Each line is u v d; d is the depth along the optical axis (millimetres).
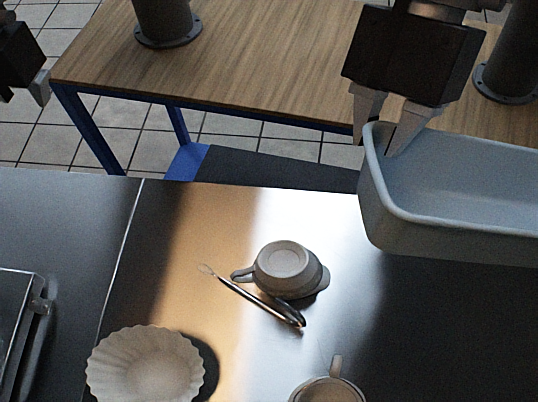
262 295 798
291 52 1009
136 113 2101
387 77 438
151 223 862
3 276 774
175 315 786
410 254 453
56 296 804
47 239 853
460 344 749
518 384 715
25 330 754
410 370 734
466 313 772
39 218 873
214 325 777
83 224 865
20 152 2029
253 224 856
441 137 492
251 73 985
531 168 524
